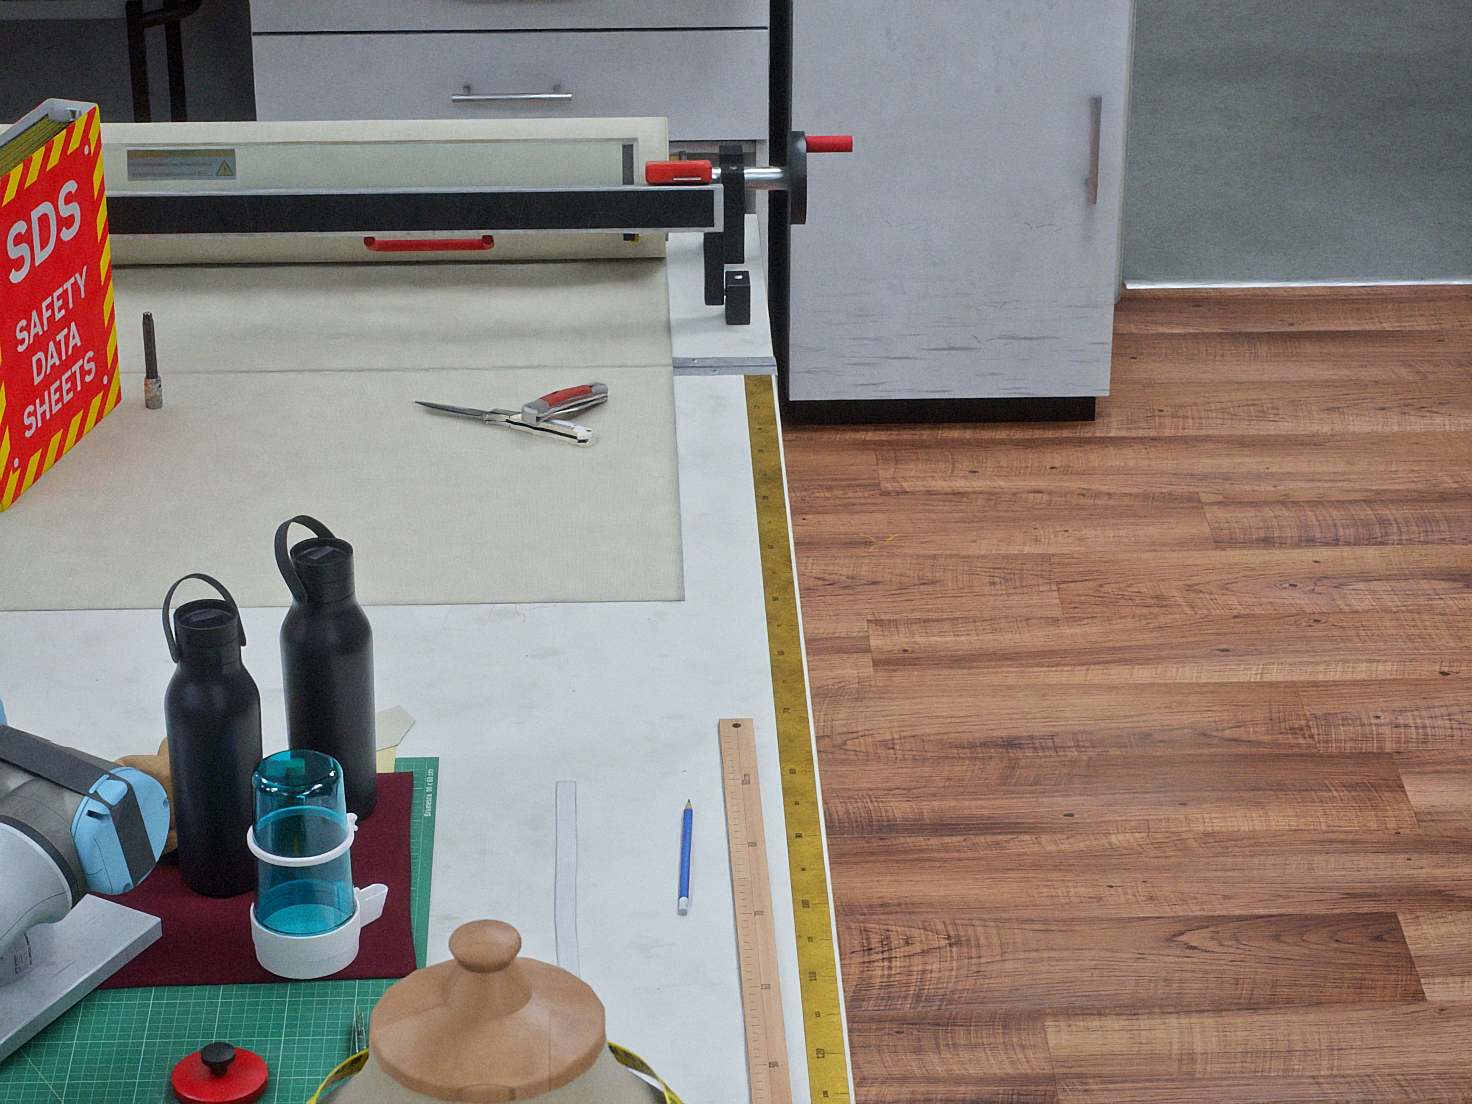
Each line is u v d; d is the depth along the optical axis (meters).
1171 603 5.305
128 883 2.685
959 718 5.017
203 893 2.916
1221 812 4.806
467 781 3.080
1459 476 5.663
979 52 5.496
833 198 5.594
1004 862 4.700
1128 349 6.070
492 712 3.180
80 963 2.803
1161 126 6.952
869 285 5.661
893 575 5.379
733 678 3.232
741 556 3.433
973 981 4.466
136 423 3.677
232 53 5.992
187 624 2.841
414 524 3.486
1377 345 6.085
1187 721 5.011
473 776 3.087
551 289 3.968
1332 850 4.725
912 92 5.521
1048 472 5.673
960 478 5.655
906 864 4.695
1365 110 7.026
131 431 3.661
